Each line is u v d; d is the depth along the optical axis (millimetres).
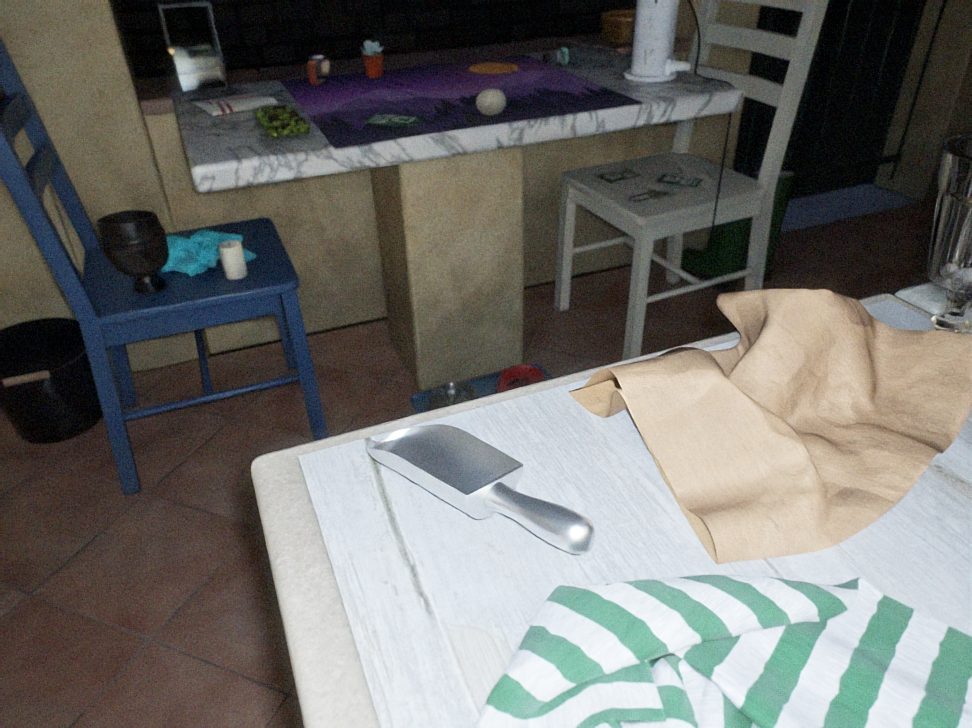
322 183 2103
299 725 1241
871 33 6189
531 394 545
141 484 1755
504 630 374
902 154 3116
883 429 483
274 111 1558
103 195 1893
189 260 1656
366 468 480
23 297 1958
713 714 326
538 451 490
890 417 509
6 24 1656
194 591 1483
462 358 2038
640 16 1722
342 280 2276
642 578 399
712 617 344
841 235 2839
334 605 393
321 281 2251
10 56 1686
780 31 6440
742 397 453
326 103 1676
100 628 1418
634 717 308
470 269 1904
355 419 1944
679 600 349
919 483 456
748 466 448
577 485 461
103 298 1567
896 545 415
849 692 336
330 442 509
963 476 461
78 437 1914
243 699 1284
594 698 320
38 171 1529
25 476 1793
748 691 325
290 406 2001
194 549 1577
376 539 428
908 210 3021
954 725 321
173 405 1666
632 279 1980
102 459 1837
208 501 1699
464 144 1484
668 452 458
